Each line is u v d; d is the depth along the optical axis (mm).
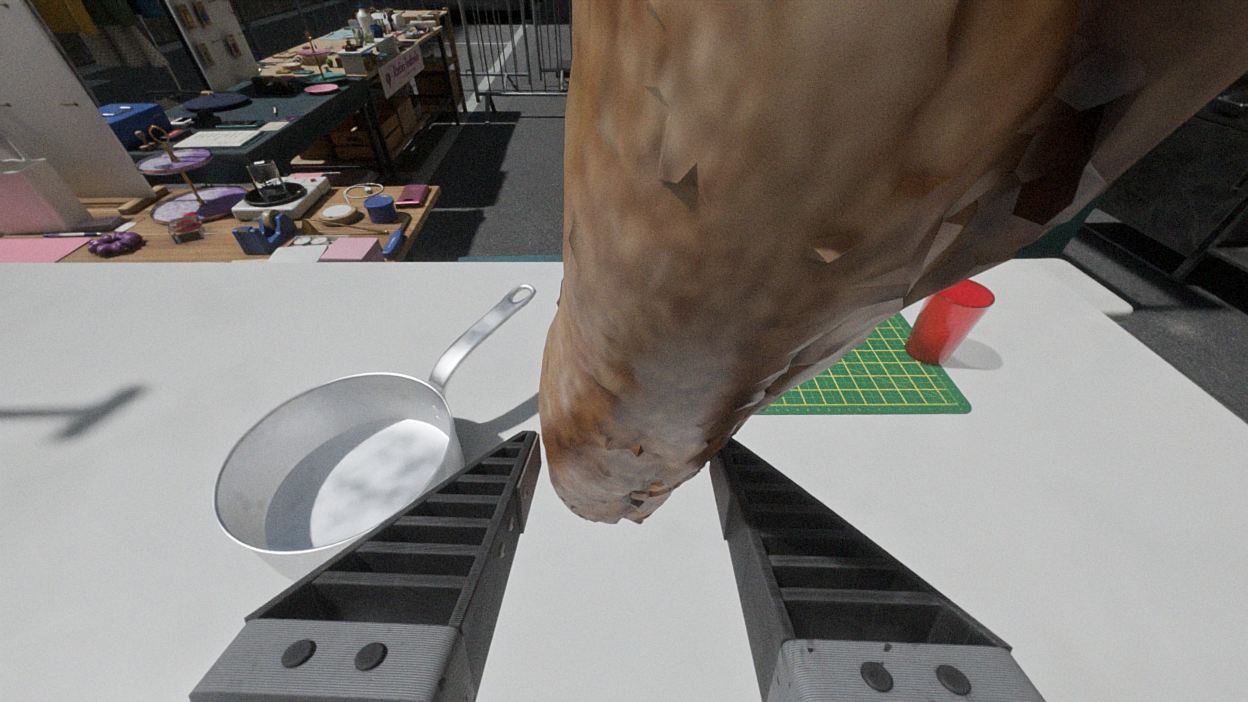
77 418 557
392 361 634
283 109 1996
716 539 450
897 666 75
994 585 420
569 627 393
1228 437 546
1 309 715
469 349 501
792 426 554
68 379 605
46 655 375
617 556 438
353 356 641
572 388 89
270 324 692
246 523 421
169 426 549
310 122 1972
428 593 90
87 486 489
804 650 77
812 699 71
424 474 497
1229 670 372
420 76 4100
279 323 694
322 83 2254
